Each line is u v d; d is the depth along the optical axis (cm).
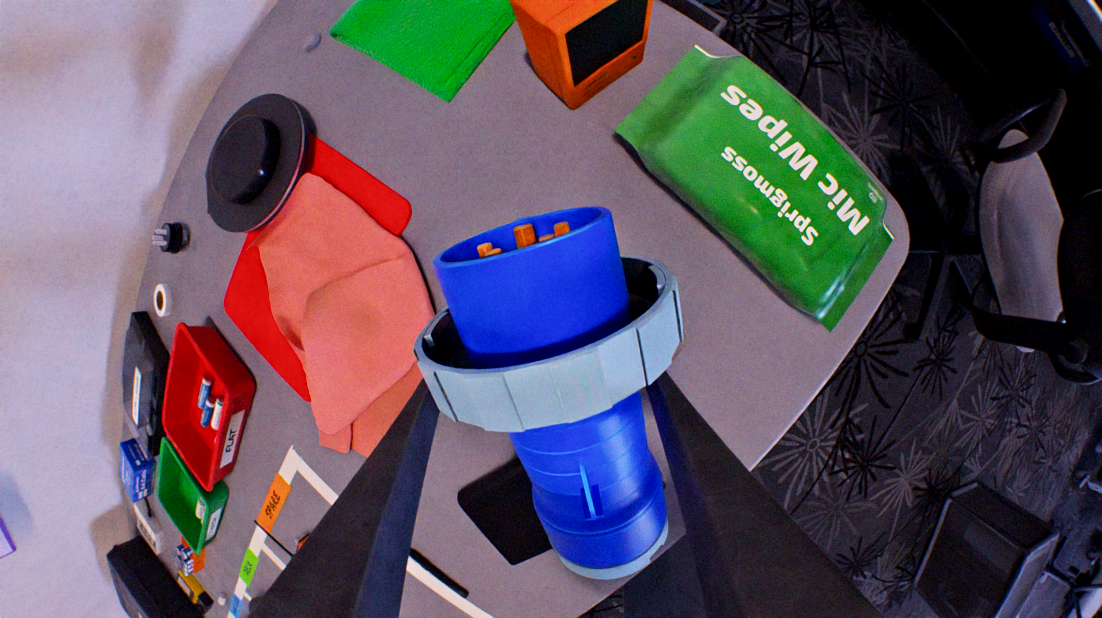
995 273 44.5
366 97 29.0
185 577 39.7
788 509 99.6
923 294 88.6
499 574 31.2
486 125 28.0
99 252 27.0
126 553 37.1
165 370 33.3
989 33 57.9
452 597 32.2
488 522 28.8
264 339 31.9
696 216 26.8
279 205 27.6
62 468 26.3
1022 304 40.7
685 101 22.3
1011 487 83.6
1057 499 75.7
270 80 30.3
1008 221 39.4
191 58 25.8
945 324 87.8
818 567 5.8
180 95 27.9
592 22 17.7
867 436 94.6
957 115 79.1
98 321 30.7
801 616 5.0
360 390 29.6
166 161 31.9
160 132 28.3
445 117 28.4
